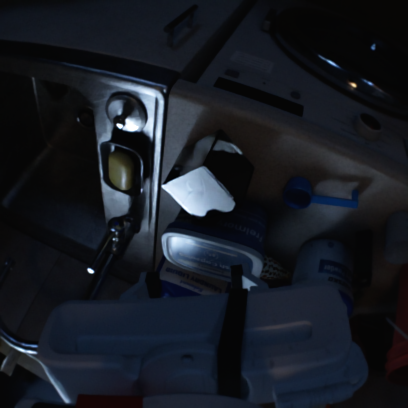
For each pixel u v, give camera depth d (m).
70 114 0.907
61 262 0.942
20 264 0.914
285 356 0.163
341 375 0.156
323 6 0.978
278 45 0.668
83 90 0.475
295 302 0.202
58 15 0.574
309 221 0.515
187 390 0.171
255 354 0.168
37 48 0.476
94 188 0.981
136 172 0.566
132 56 0.477
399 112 0.550
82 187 0.978
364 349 0.619
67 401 0.179
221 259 0.502
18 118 0.863
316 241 0.534
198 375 0.165
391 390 0.782
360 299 0.626
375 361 0.646
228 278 0.538
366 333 0.672
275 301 0.206
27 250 0.946
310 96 0.527
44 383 0.851
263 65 0.576
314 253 0.518
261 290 0.220
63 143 1.015
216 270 0.531
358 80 0.540
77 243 0.879
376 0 0.867
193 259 0.529
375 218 0.458
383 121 0.534
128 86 0.443
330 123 0.487
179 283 0.618
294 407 0.145
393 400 0.759
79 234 0.891
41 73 0.473
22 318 0.817
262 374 0.157
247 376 0.158
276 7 0.836
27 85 0.838
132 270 0.875
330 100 0.539
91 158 1.023
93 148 0.984
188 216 0.511
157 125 0.479
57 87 0.843
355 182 0.427
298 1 0.942
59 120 0.941
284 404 0.146
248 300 0.211
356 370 0.156
